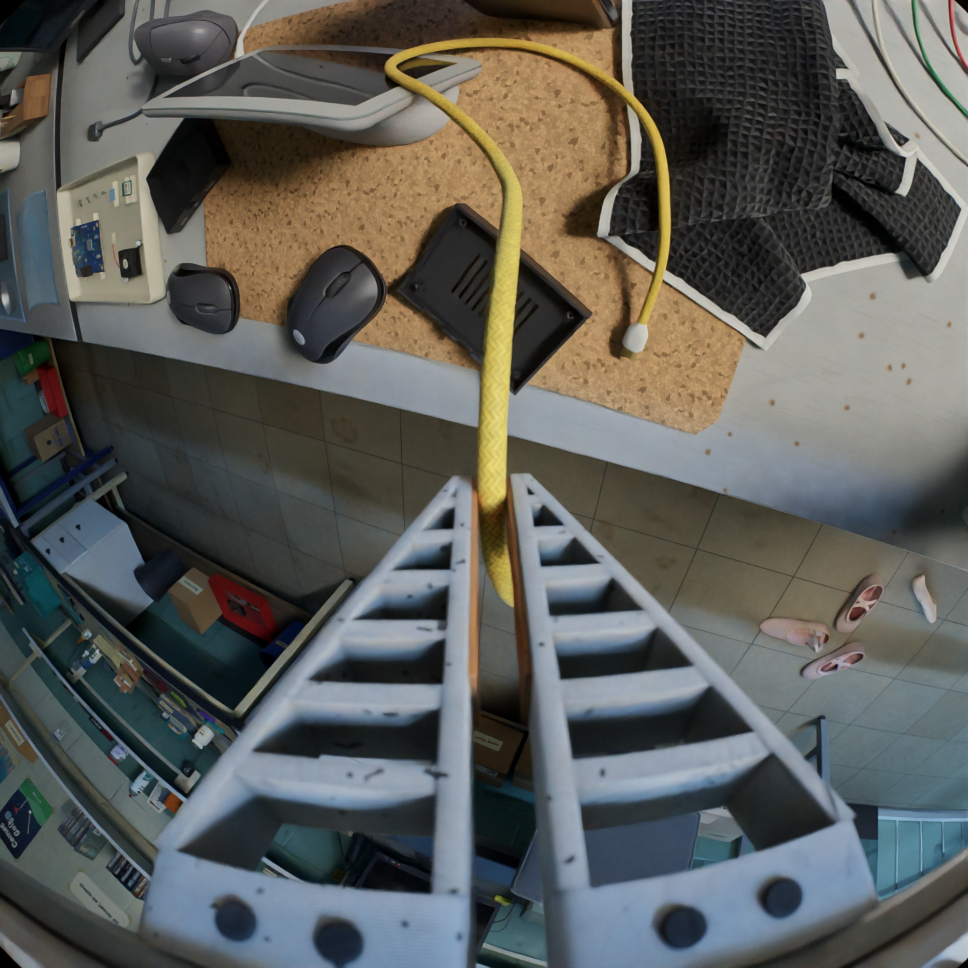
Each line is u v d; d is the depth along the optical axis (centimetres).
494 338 9.4
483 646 183.9
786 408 26.3
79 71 28.5
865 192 17.1
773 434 27.4
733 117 16.8
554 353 28.6
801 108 14.8
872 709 128.6
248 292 36.6
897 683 119.3
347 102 16.1
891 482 25.2
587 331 28.6
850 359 23.0
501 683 193.5
